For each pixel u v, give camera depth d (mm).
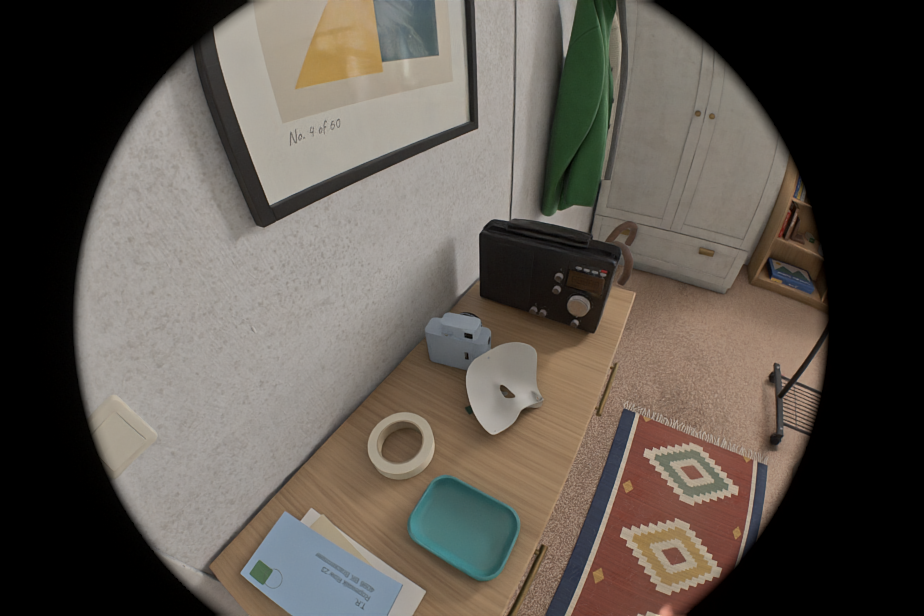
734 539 977
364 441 580
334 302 517
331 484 524
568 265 654
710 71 1308
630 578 962
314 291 477
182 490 381
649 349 1699
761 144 1367
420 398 640
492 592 398
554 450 542
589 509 1150
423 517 473
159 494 351
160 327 313
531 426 578
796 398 1360
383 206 538
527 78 802
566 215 1585
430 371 688
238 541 456
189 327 340
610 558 1019
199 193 306
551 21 806
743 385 1468
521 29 697
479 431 579
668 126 1599
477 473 524
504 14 622
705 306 1909
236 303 381
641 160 1785
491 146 766
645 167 1795
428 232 669
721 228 1741
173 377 339
